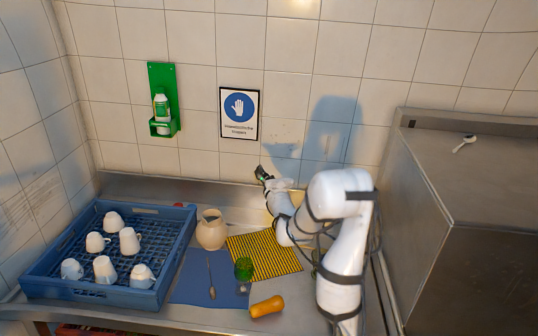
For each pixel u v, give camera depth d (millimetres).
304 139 1505
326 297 655
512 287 903
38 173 1301
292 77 1364
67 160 1470
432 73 1305
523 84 1296
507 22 1194
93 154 1658
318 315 1214
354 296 647
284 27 1267
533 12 1178
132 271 1241
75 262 1260
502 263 862
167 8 1269
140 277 1229
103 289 1142
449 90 1333
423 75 1312
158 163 1650
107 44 1362
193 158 1615
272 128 1491
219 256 1432
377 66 1311
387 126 1438
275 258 1439
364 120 1433
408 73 1314
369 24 1234
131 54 1375
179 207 1548
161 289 1187
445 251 858
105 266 1217
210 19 1276
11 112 1154
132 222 1591
